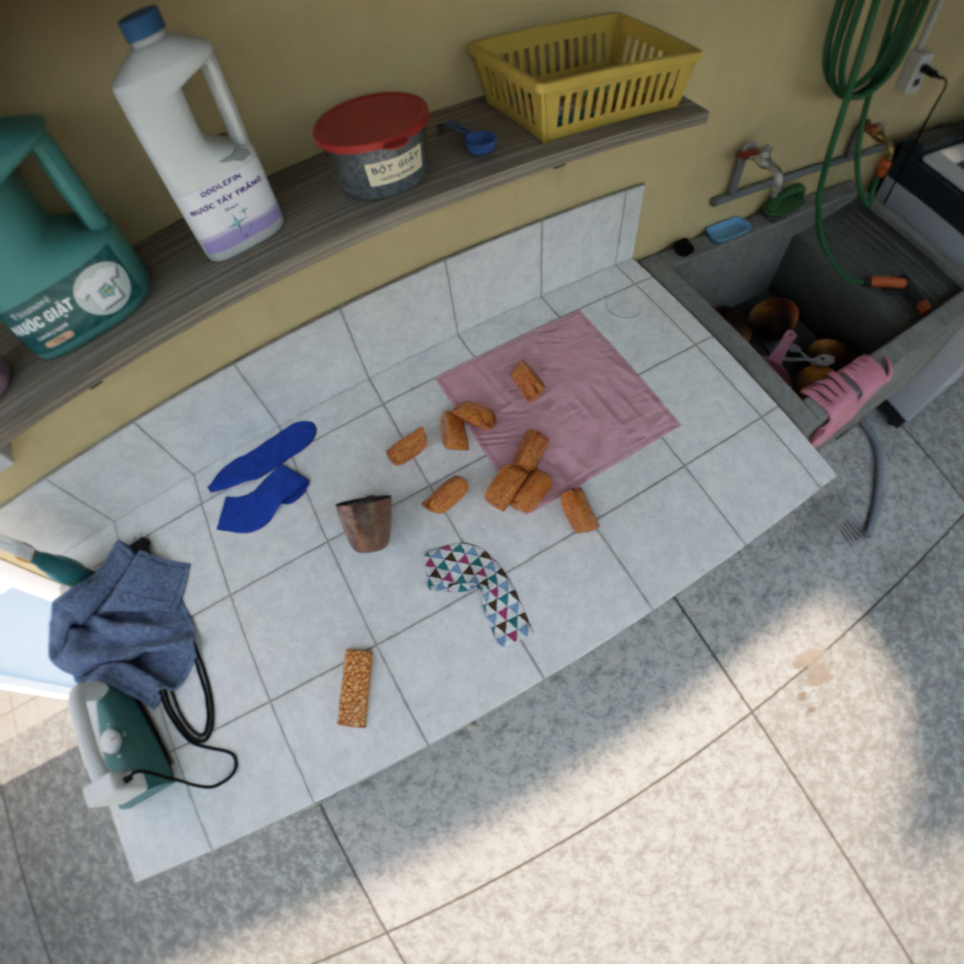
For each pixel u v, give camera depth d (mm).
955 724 1316
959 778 1241
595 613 807
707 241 1183
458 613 821
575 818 1334
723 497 875
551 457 927
